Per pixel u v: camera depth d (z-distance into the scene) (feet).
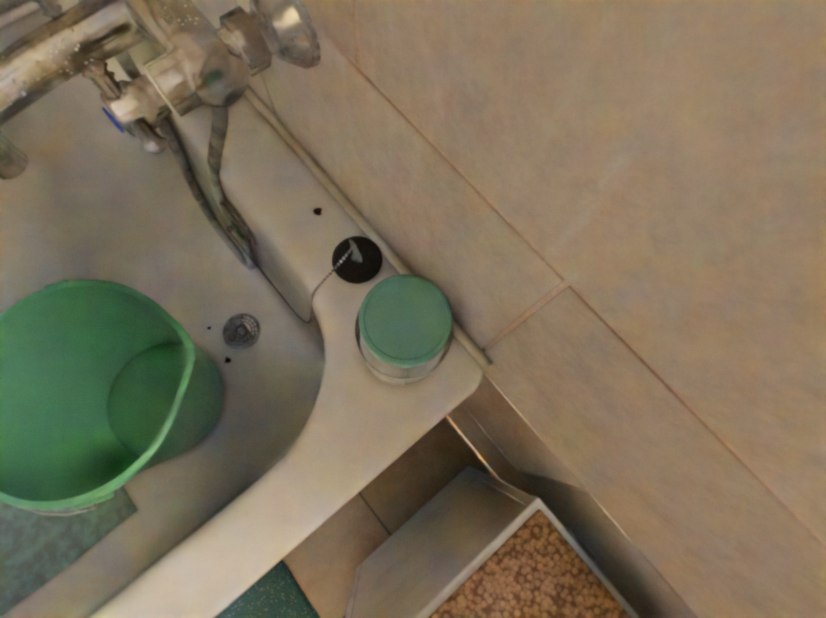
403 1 0.596
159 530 2.339
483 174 0.708
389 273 1.427
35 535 2.330
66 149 1.988
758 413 0.544
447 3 0.532
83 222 2.318
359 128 1.012
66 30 0.870
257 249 1.973
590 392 0.904
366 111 0.921
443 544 1.868
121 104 0.804
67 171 2.066
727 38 0.323
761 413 0.540
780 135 0.334
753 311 0.455
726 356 0.526
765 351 0.475
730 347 0.512
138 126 0.820
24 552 2.306
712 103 0.359
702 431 0.667
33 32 0.864
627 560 1.545
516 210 0.696
